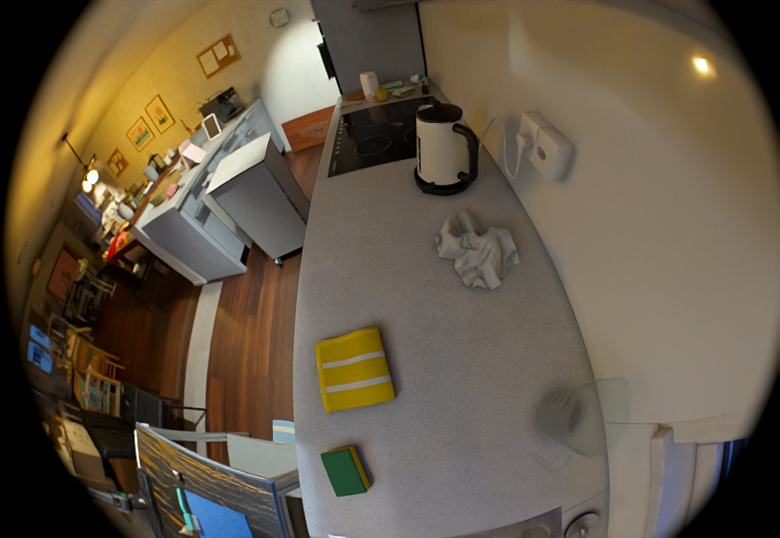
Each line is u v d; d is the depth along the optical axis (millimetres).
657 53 80
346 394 385
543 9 212
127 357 1459
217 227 1533
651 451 108
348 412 381
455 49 690
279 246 1651
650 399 162
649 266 197
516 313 436
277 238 1586
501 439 308
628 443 176
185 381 1288
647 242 198
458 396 371
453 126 496
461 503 247
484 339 421
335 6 843
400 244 580
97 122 1100
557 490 212
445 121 485
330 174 798
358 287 533
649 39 78
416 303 489
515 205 589
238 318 1576
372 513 252
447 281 505
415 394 386
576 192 345
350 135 947
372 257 573
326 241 628
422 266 536
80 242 2654
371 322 481
